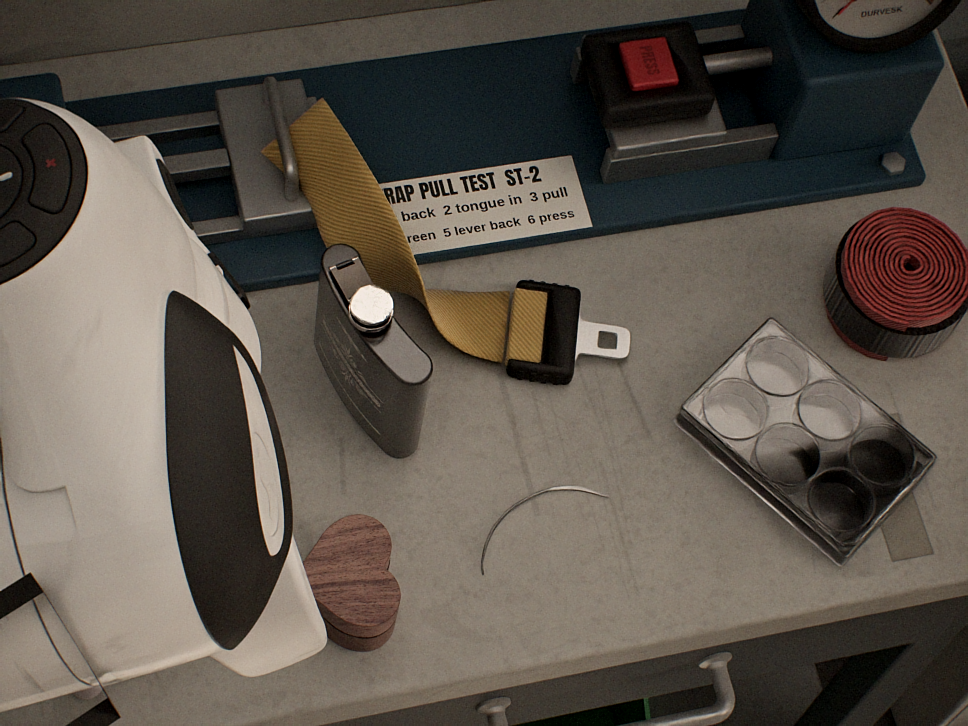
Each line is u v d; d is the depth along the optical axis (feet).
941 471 4.054
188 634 2.127
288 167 3.930
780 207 4.256
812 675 5.738
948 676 6.219
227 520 2.106
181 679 3.706
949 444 4.081
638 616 3.855
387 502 3.895
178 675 3.708
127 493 2.071
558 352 4.014
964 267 4.077
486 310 4.070
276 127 3.967
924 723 6.463
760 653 4.323
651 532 3.929
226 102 4.071
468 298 4.086
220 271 2.604
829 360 4.131
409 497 3.904
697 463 4.002
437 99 4.239
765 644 4.271
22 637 2.101
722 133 4.132
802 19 4.077
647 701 5.255
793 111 4.103
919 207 4.309
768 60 4.157
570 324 4.043
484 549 3.867
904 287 4.039
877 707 5.219
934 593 3.986
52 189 2.066
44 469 2.072
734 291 4.173
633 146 4.095
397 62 4.266
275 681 3.724
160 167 2.635
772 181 4.246
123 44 4.230
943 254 4.079
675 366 4.086
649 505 3.953
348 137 3.944
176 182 4.029
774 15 4.108
